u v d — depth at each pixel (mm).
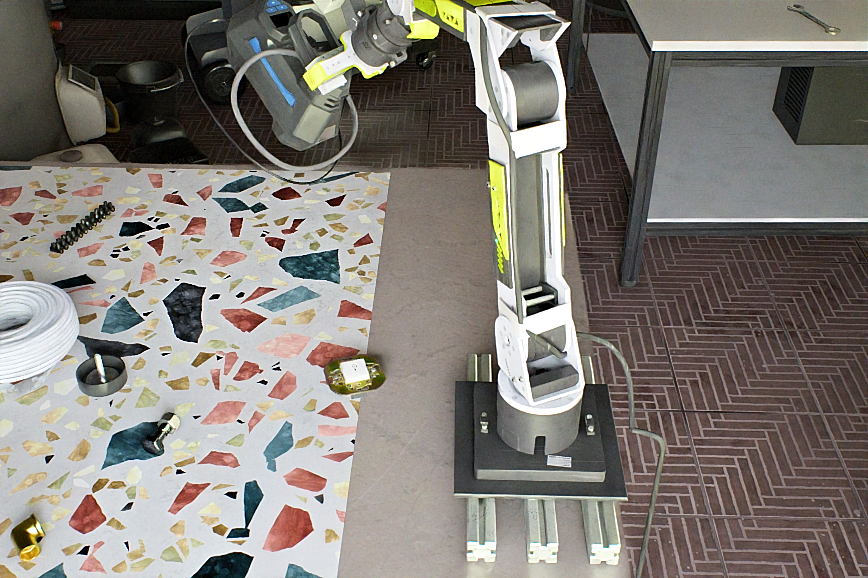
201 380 1254
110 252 1494
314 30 3963
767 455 2336
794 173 2985
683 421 2430
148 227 1553
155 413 1203
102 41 4443
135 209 1598
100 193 1640
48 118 3082
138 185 1663
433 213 1600
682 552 2098
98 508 1078
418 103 3929
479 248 1516
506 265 1012
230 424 1188
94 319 1357
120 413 1202
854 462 2319
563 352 1066
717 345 2677
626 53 3755
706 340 2694
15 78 2918
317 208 1605
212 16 4156
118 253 1492
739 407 2473
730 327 2743
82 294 1405
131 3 4600
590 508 1047
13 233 1536
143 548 1033
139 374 1262
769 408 2471
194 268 1460
